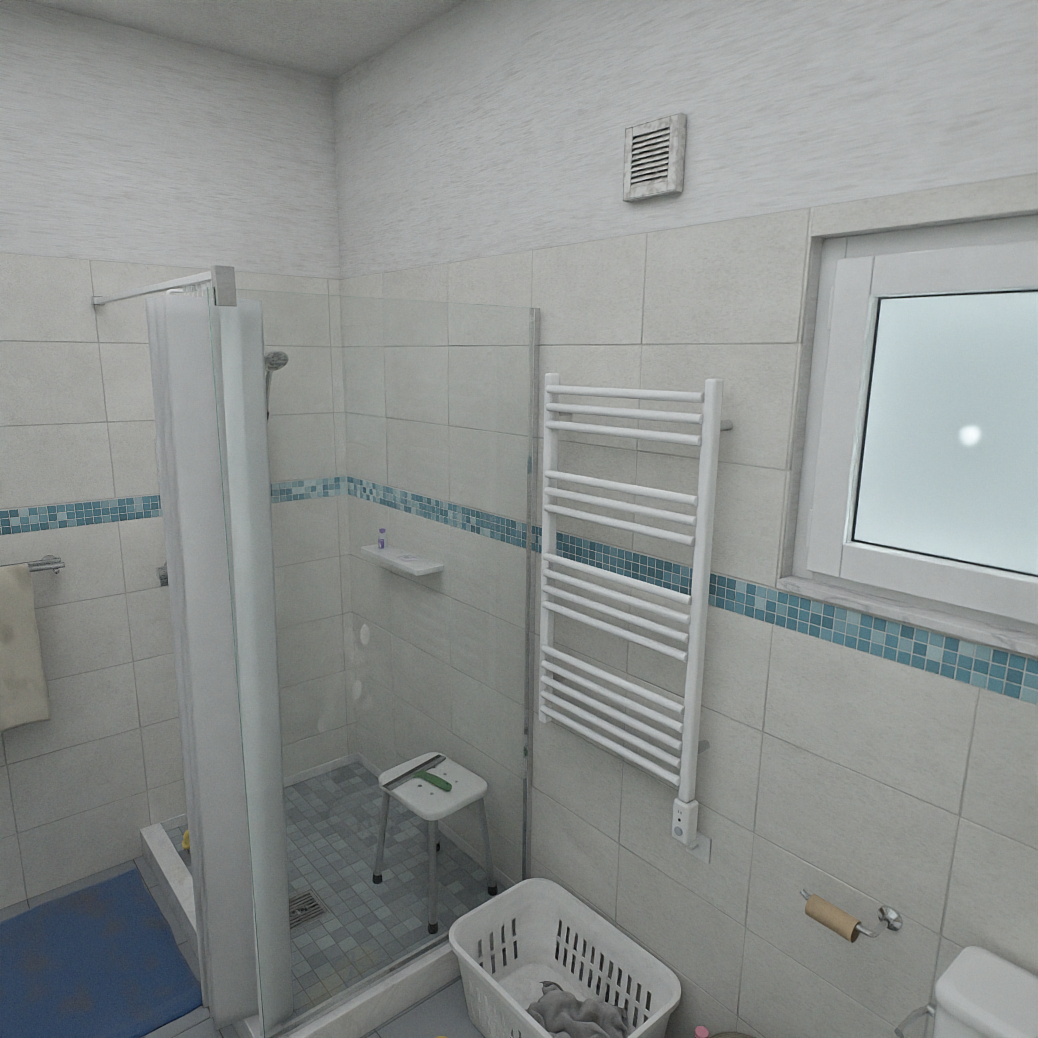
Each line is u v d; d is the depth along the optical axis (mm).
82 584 2493
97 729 2603
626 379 1836
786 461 1536
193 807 1869
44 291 2286
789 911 1674
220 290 1501
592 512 1987
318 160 2757
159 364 1598
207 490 1639
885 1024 1530
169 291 1685
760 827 1704
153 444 2558
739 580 1661
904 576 1407
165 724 2751
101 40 2274
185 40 2406
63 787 2566
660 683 1881
